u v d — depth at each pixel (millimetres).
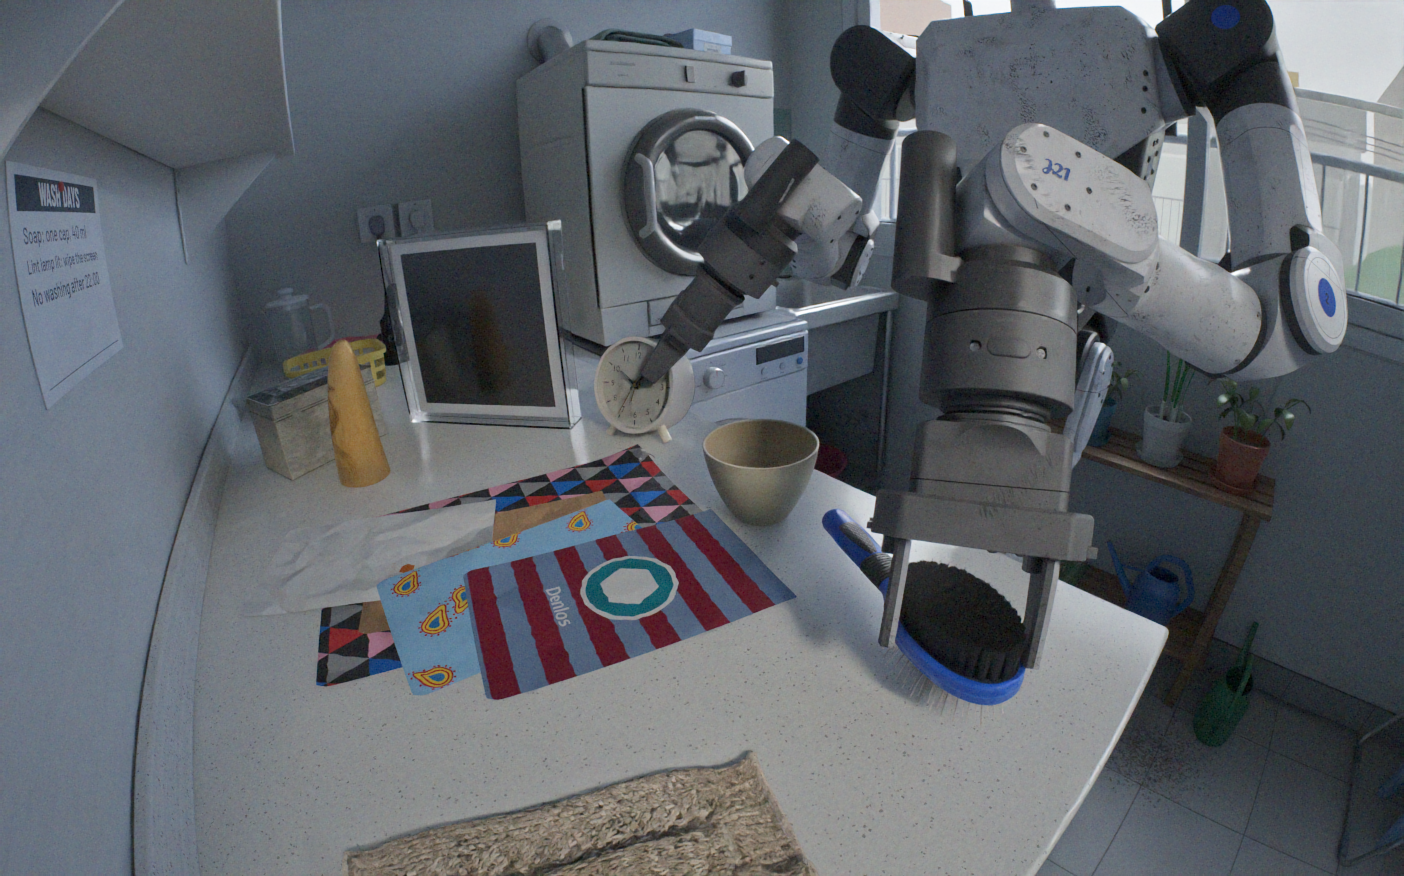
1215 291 294
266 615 366
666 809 246
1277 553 1032
